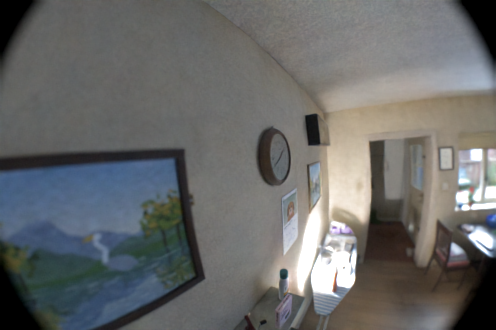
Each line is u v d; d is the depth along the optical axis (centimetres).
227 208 46.5
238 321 45.1
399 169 275.6
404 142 260.8
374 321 89.4
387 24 43.3
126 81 24.6
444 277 87.4
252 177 58.1
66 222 14.9
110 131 22.7
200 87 40.4
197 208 37.8
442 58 49.7
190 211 34.1
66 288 11.7
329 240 154.6
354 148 198.6
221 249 43.0
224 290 41.8
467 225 85.0
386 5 33.3
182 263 31.4
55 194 14.1
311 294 149.6
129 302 19.7
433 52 48.7
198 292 34.2
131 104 25.8
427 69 68.0
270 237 67.2
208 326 34.1
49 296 8.8
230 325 41.4
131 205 24.5
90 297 14.4
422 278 108.8
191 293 32.4
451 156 110.0
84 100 18.4
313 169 135.5
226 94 49.0
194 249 33.7
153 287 24.6
